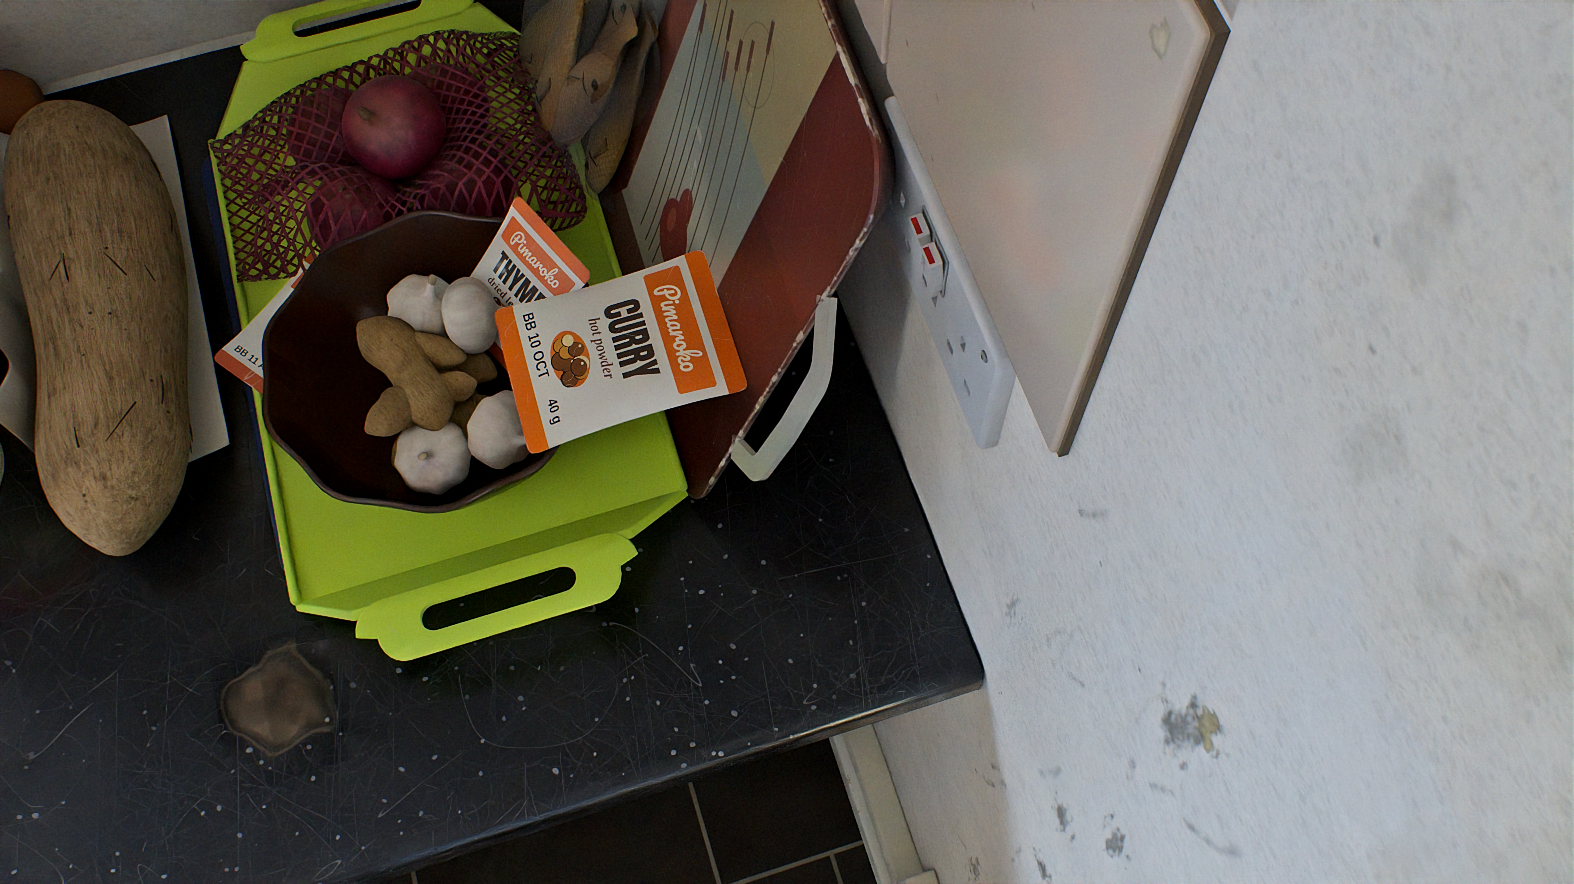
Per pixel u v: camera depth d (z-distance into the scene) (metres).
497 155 0.949
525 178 0.987
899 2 0.591
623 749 0.834
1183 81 0.364
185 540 0.892
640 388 0.828
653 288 0.855
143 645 0.865
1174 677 0.523
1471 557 0.310
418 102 0.911
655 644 0.860
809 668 0.852
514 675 0.853
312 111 0.932
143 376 0.859
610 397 0.827
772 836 1.703
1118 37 0.392
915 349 0.785
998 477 0.689
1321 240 0.333
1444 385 0.302
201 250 0.979
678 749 0.833
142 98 1.033
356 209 0.919
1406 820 0.376
